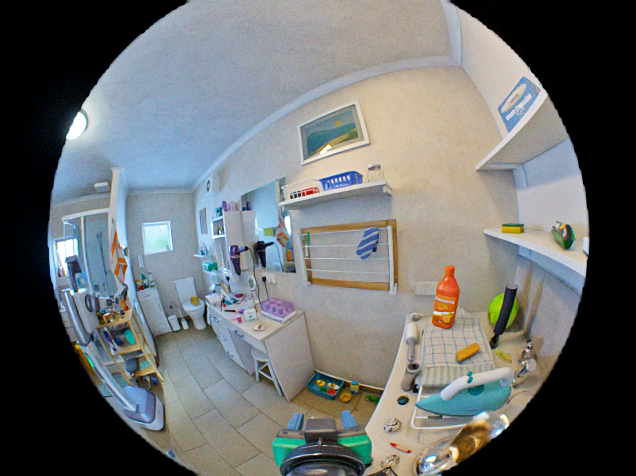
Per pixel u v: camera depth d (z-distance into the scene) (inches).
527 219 12.13
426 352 14.73
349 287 37.01
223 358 54.80
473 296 21.93
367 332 35.90
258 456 10.76
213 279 75.85
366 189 28.04
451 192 23.50
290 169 43.13
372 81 26.88
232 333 45.78
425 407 6.82
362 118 29.86
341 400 34.81
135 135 22.98
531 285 9.65
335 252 38.56
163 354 43.76
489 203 19.12
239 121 42.47
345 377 41.19
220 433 15.64
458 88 16.29
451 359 11.63
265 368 51.96
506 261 17.41
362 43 16.80
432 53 14.00
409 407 9.23
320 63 23.86
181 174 67.41
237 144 56.14
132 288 46.22
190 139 42.17
